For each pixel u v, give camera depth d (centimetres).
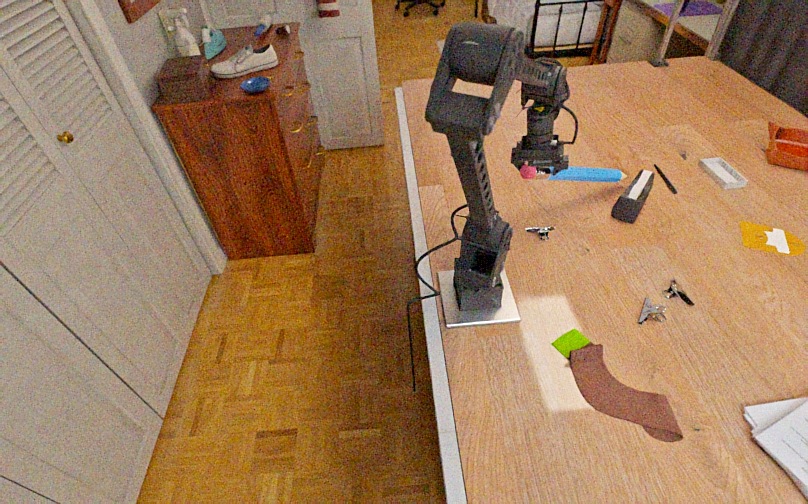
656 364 80.7
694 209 111.0
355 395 165.5
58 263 118.4
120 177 149.3
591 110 151.3
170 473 148.6
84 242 129.1
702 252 100.2
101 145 140.6
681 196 115.0
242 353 182.2
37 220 112.5
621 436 71.8
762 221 106.2
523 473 68.7
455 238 84.5
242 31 219.9
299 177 201.1
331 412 161.1
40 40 119.1
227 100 162.3
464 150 56.7
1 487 95.5
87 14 132.6
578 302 92.3
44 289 112.7
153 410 156.9
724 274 95.1
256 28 221.9
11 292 103.0
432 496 138.5
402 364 173.9
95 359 129.0
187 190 186.6
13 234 105.0
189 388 171.8
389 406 161.4
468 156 57.6
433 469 144.4
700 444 70.0
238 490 143.3
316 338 185.5
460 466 70.4
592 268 98.9
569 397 77.3
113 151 146.5
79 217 128.7
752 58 159.0
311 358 178.5
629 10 261.8
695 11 227.4
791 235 102.1
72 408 118.5
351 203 251.1
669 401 75.5
